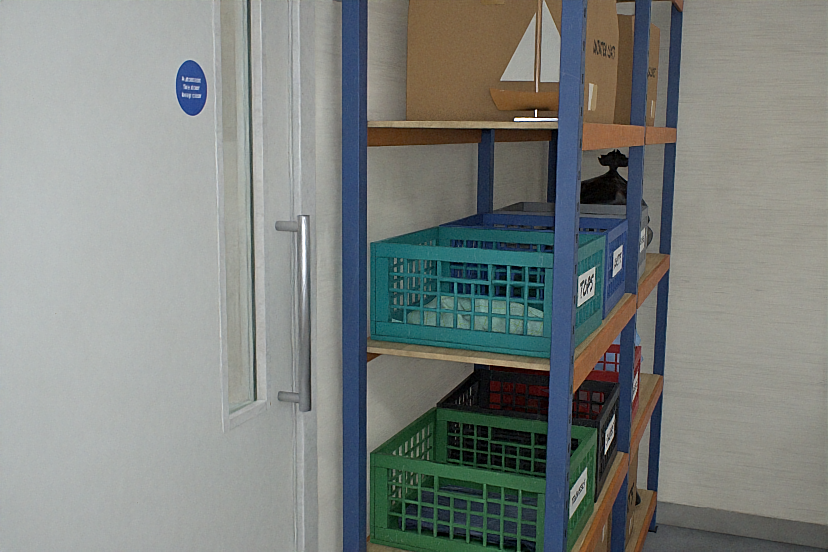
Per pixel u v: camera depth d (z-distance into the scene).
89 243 1.144
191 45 1.316
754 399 3.322
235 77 1.626
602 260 2.017
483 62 1.849
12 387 1.039
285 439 1.660
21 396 1.053
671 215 3.250
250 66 1.508
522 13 1.810
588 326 1.929
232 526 1.507
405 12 2.059
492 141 2.561
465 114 1.881
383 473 1.922
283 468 1.660
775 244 3.223
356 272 1.772
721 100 3.220
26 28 1.024
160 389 1.300
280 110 1.567
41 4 1.042
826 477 3.270
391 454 1.918
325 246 1.759
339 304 1.835
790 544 3.332
